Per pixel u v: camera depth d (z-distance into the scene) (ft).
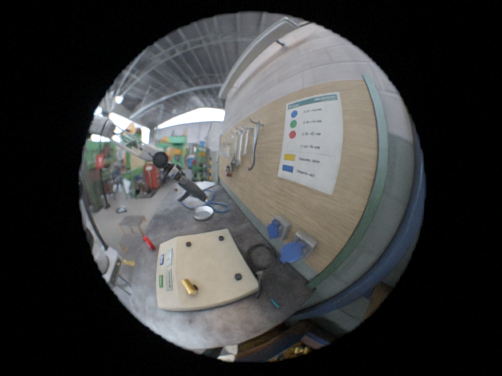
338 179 0.586
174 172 1.341
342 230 0.536
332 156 0.606
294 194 0.990
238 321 0.324
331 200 0.644
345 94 0.322
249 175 1.836
